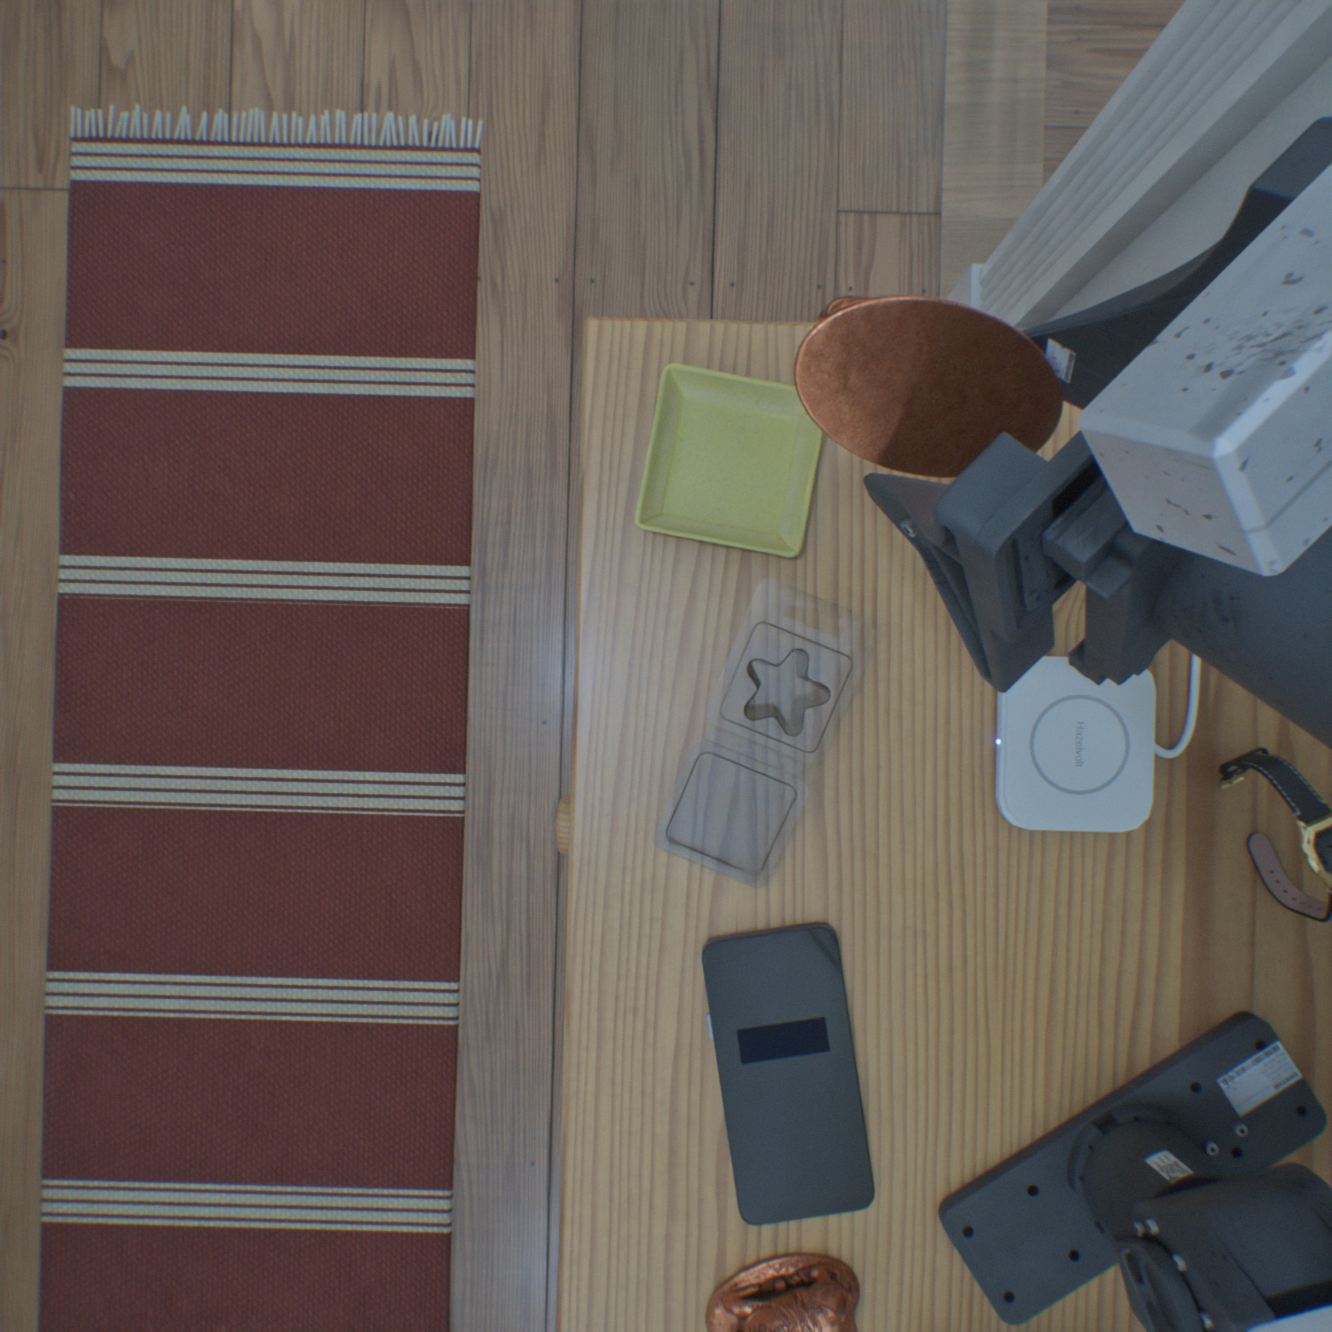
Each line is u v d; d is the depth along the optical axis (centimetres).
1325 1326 30.9
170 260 132.5
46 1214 132.6
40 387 133.2
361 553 132.6
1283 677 17.7
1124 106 74.5
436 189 132.6
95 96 133.2
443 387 132.5
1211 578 18.0
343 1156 132.6
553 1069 133.2
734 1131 46.3
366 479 132.5
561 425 133.2
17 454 133.2
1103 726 46.1
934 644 47.2
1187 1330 34.0
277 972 132.6
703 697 47.2
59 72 133.2
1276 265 11.6
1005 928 47.2
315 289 132.6
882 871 47.2
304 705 132.6
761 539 46.1
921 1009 47.2
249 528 132.5
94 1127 132.6
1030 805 46.1
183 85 133.2
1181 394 11.3
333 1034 132.6
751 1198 46.3
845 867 47.2
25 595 133.2
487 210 133.2
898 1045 47.2
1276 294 11.3
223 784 132.6
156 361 132.6
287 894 132.6
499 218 133.2
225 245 132.5
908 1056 47.2
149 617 132.5
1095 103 133.2
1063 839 47.2
